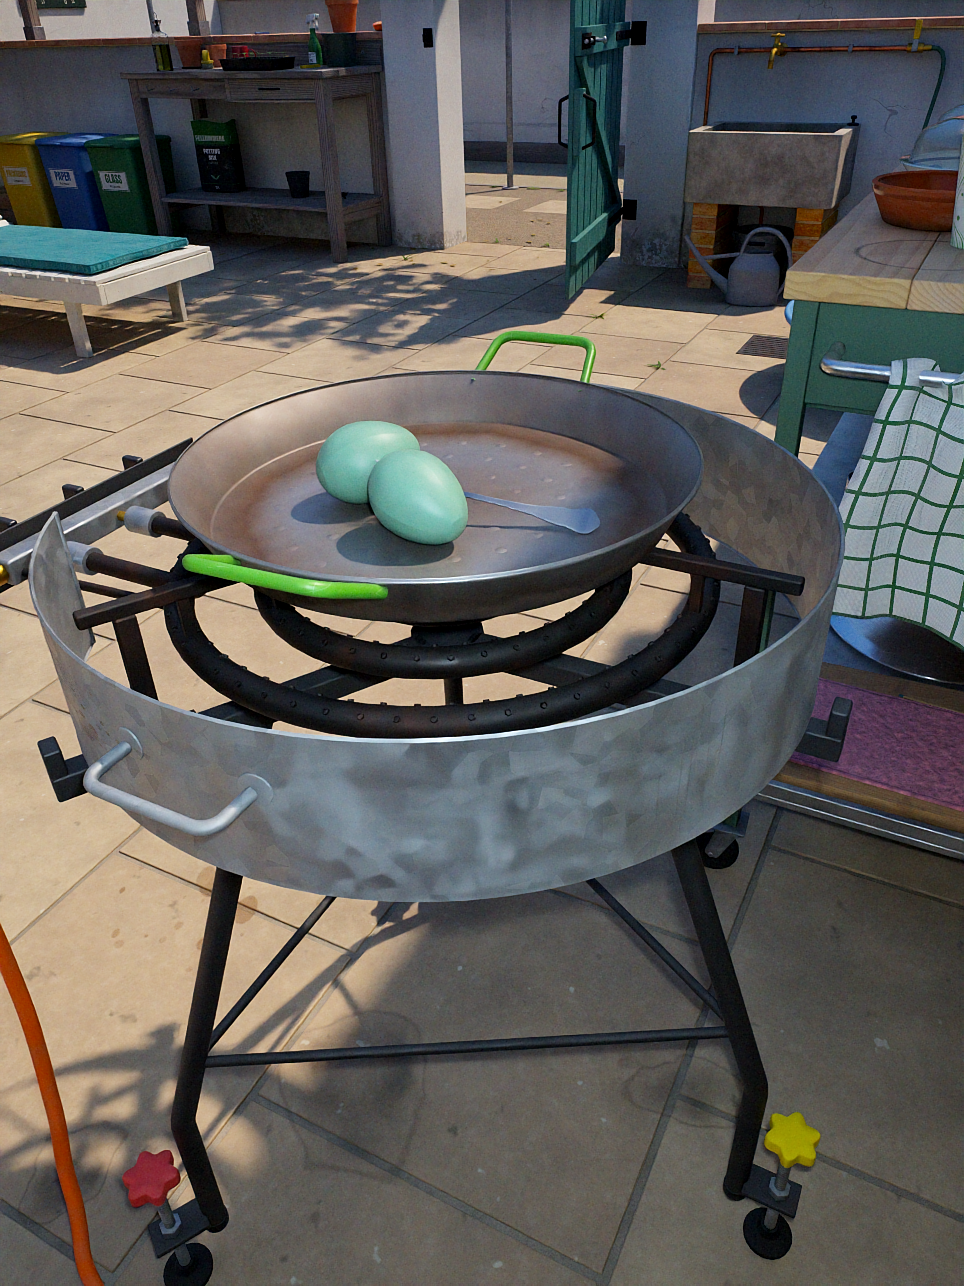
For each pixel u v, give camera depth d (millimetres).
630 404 787
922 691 1465
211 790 533
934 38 3825
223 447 759
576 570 572
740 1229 1012
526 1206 1038
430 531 638
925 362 900
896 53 3905
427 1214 1033
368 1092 1153
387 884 538
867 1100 1126
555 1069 1171
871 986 1256
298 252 5268
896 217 1111
